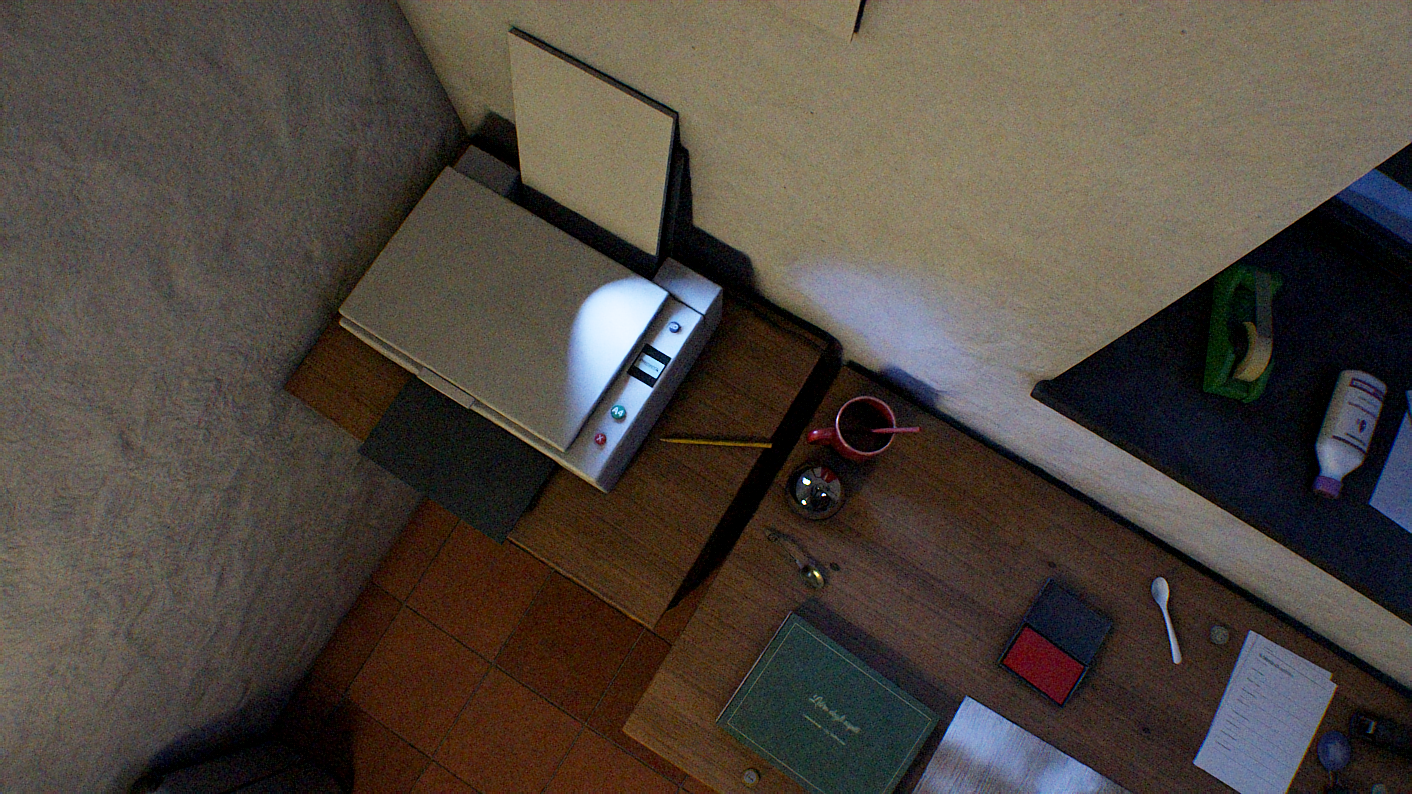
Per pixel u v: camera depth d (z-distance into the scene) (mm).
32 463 821
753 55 684
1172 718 1097
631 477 1130
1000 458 1183
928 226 771
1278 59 408
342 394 1159
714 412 1150
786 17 617
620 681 1829
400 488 1769
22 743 1014
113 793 1300
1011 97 558
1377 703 1095
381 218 1185
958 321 911
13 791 1036
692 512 1118
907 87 611
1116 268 661
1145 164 539
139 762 1335
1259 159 476
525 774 1784
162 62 723
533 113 954
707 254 1165
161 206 814
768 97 728
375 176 1119
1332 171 449
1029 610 1126
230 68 800
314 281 1122
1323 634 1120
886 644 1125
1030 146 592
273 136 907
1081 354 828
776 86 706
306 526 1474
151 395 944
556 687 1827
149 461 1000
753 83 721
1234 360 890
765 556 1153
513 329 1020
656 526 1114
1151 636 1124
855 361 1222
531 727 1807
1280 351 936
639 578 1099
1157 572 1144
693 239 1143
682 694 1112
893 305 970
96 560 996
